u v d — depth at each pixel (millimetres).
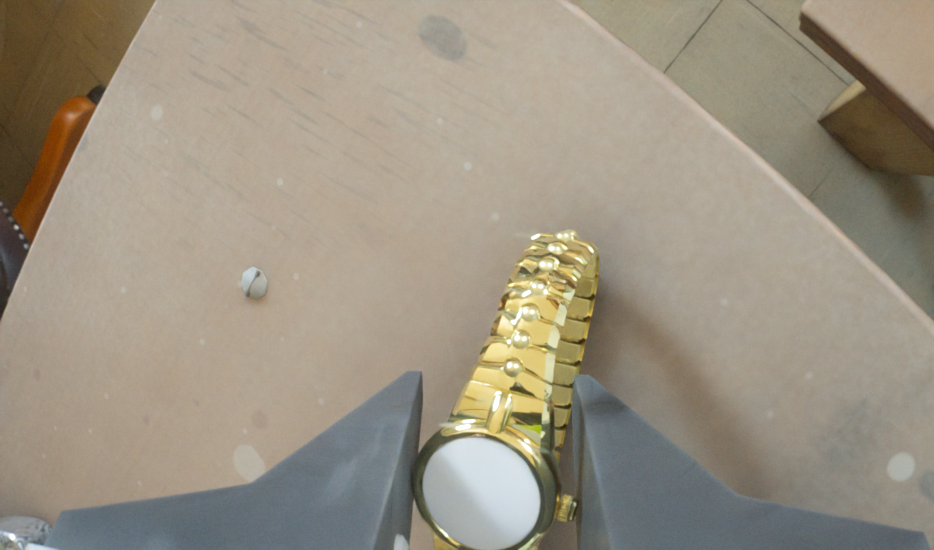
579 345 137
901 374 121
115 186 172
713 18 928
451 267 146
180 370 171
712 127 128
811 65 895
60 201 179
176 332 170
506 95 139
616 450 105
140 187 169
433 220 146
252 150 158
